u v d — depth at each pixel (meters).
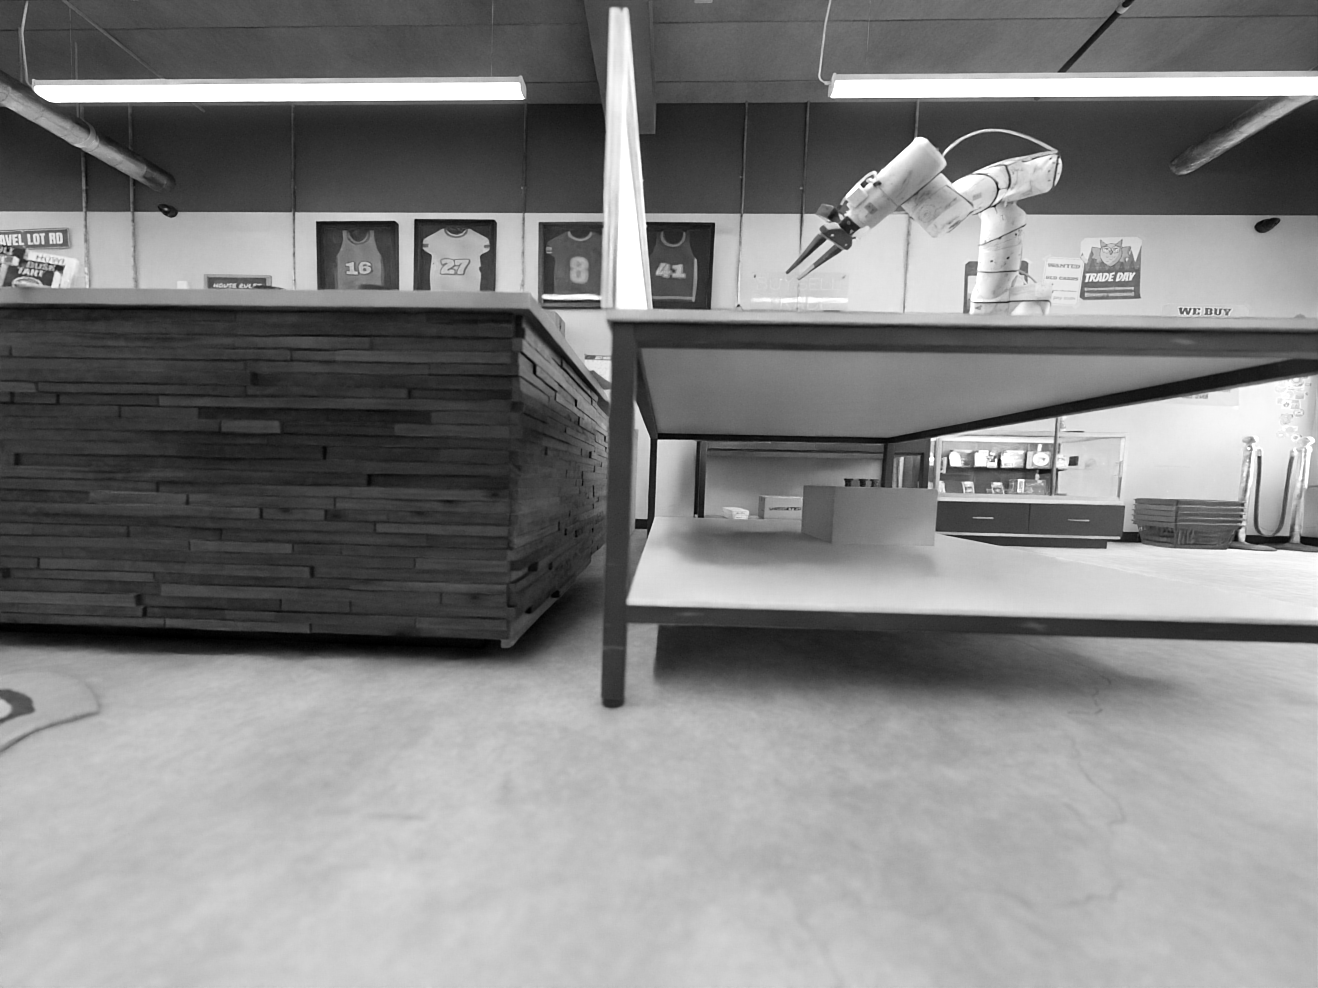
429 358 0.842
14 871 0.418
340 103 3.400
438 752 0.613
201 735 0.639
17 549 0.895
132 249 3.503
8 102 2.660
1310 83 2.002
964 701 0.795
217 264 3.508
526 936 0.370
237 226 3.487
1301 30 2.702
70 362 0.871
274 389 0.853
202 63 3.092
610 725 0.690
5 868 0.421
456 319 0.834
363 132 3.417
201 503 0.875
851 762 0.612
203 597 0.886
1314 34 2.724
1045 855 0.464
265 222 3.478
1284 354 0.701
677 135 3.337
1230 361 0.849
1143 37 2.766
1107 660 1.003
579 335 3.437
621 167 0.688
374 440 0.856
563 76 3.127
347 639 0.993
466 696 0.771
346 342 0.847
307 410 0.859
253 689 0.778
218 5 2.704
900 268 3.329
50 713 0.669
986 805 0.535
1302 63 2.908
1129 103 3.216
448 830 0.478
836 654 1.001
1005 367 0.928
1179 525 3.016
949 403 1.339
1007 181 1.114
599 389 1.596
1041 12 2.635
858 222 1.115
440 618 0.864
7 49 3.022
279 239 3.481
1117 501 2.878
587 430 1.507
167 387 0.859
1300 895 0.425
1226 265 3.248
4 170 3.530
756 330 0.705
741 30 2.780
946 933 0.380
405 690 0.787
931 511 1.471
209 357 0.859
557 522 1.172
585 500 1.526
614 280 0.697
